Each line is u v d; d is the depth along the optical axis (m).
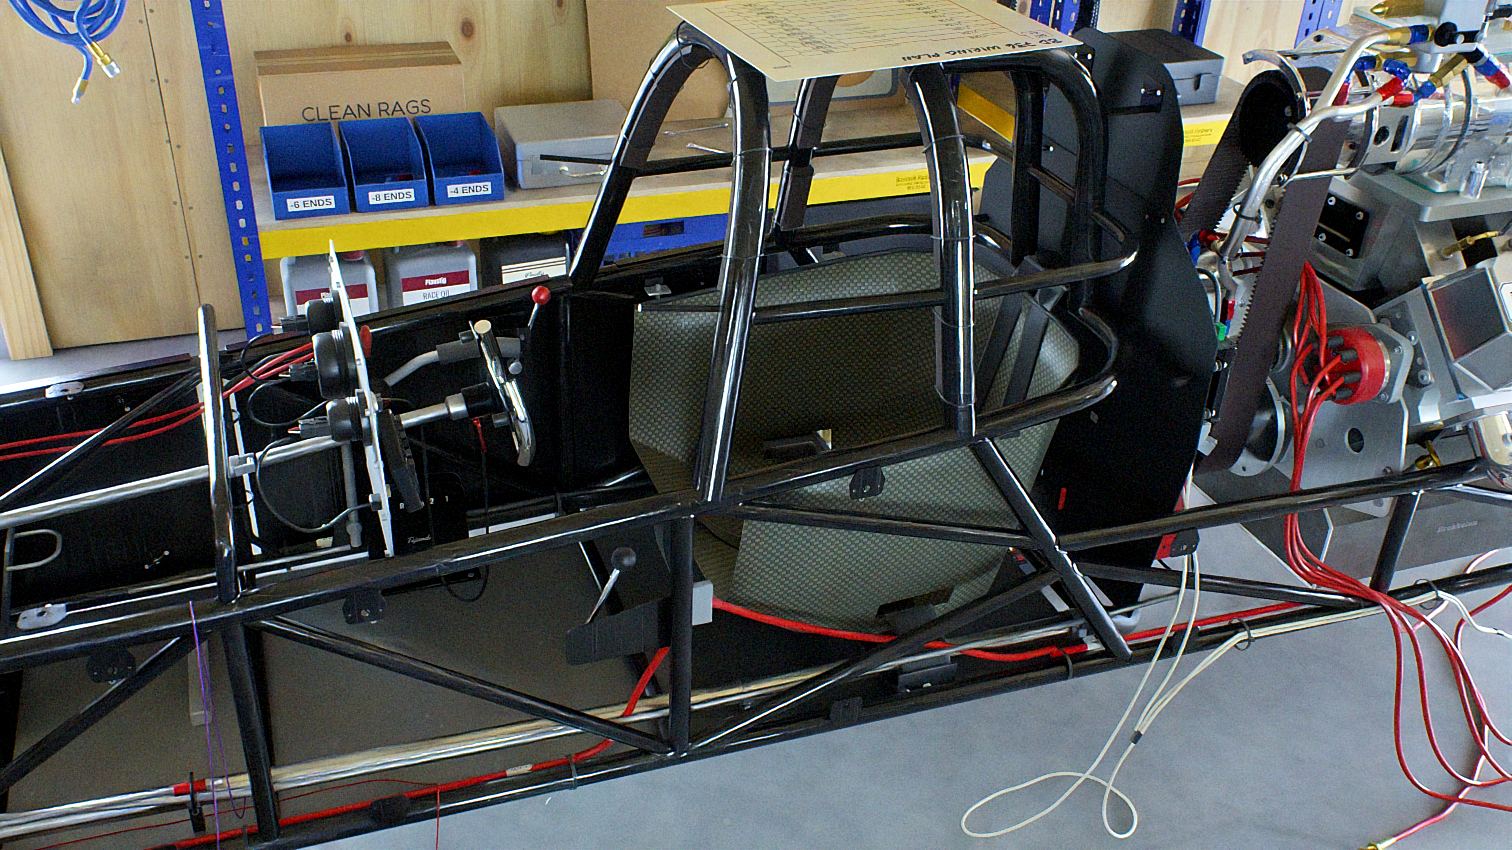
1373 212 2.133
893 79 3.777
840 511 1.750
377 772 1.782
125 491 1.739
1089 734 2.448
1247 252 2.257
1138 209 1.943
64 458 1.795
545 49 3.528
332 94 3.169
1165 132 1.869
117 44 3.193
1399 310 2.114
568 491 2.332
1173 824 2.276
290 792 1.813
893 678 1.991
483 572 2.225
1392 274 2.163
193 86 3.290
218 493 1.525
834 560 1.875
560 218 3.172
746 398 2.294
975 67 1.747
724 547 2.071
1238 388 2.199
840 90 3.737
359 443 1.797
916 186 3.455
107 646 1.498
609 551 2.285
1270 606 2.171
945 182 1.669
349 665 2.025
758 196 1.601
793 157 2.115
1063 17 3.361
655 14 3.524
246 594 1.536
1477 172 2.041
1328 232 2.217
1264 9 4.217
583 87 3.610
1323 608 2.184
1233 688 2.567
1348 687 2.583
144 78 3.246
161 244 3.441
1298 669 2.621
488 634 2.095
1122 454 2.067
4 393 1.915
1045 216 2.172
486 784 1.784
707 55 1.803
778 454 2.351
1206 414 1.875
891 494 1.845
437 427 2.218
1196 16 4.061
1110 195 2.001
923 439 1.726
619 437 2.353
